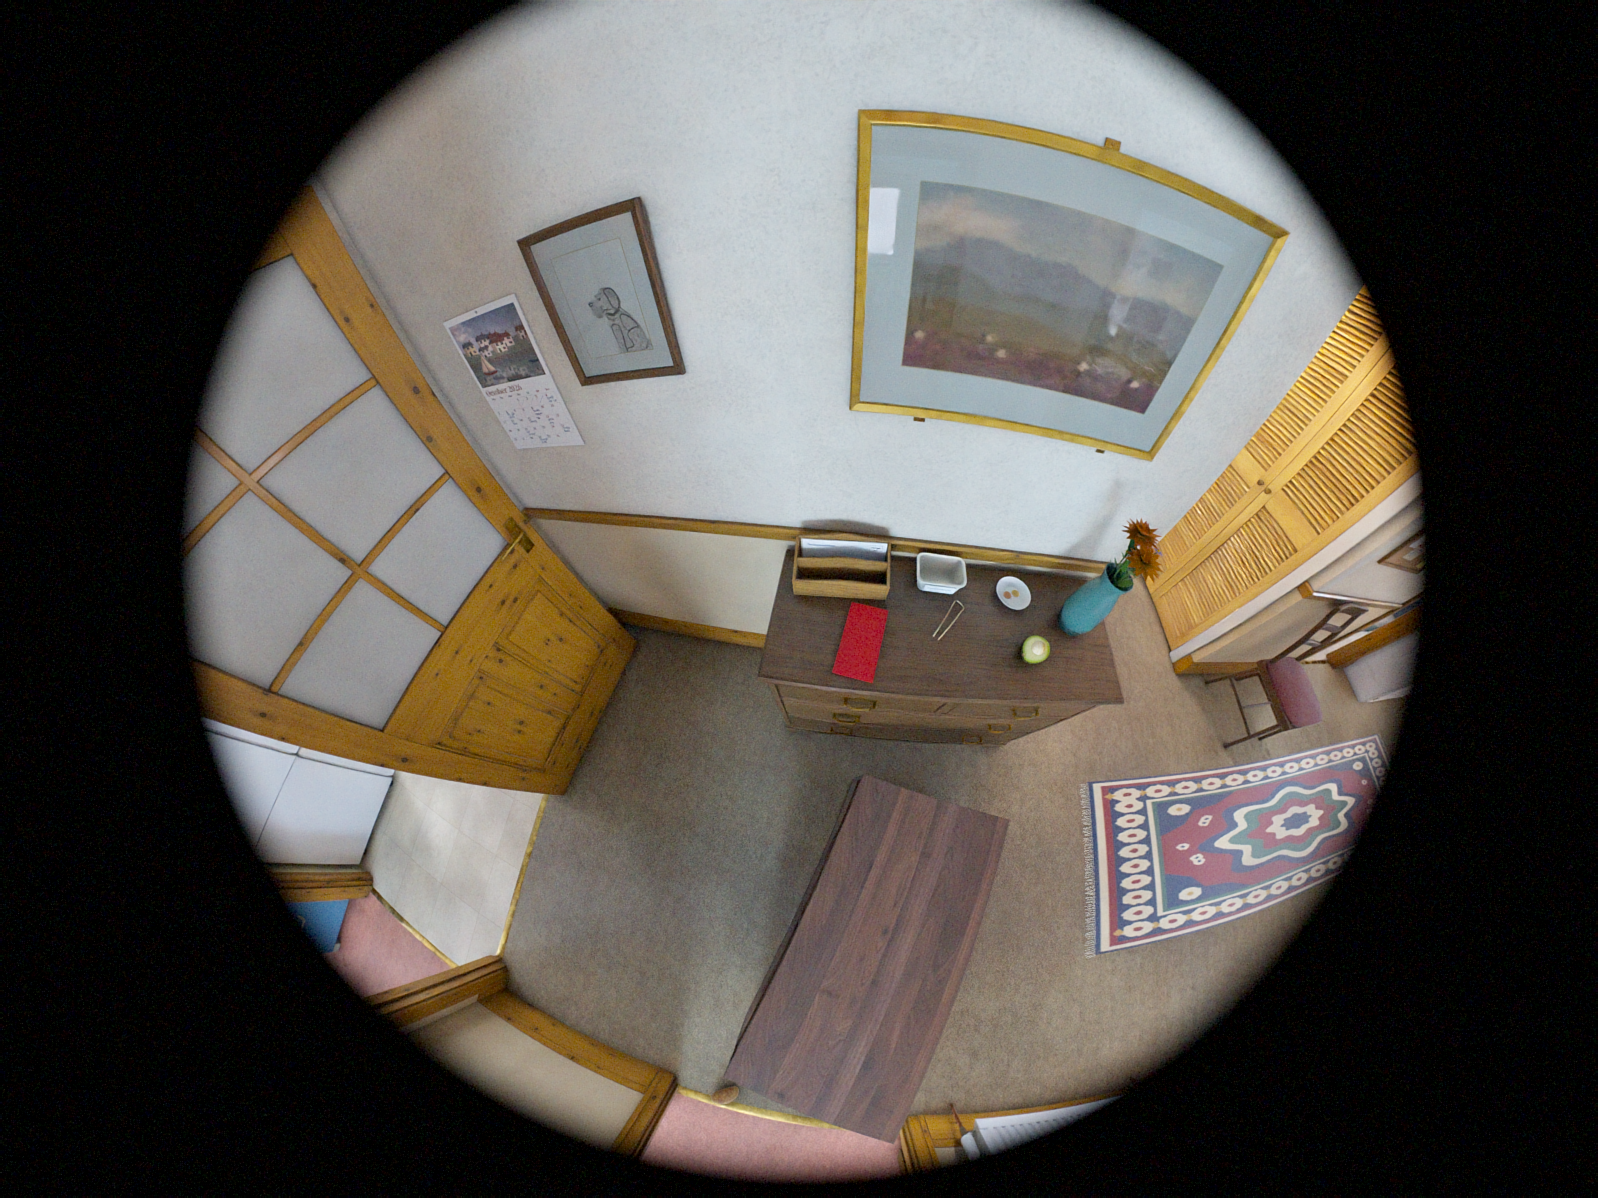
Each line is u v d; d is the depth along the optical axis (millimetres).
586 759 1386
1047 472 691
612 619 1524
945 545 934
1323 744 924
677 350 600
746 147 324
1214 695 1307
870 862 791
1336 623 812
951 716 954
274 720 296
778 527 995
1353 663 1064
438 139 245
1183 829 952
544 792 1145
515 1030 529
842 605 926
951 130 268
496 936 824
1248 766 1022
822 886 756
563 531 1213
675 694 1601
